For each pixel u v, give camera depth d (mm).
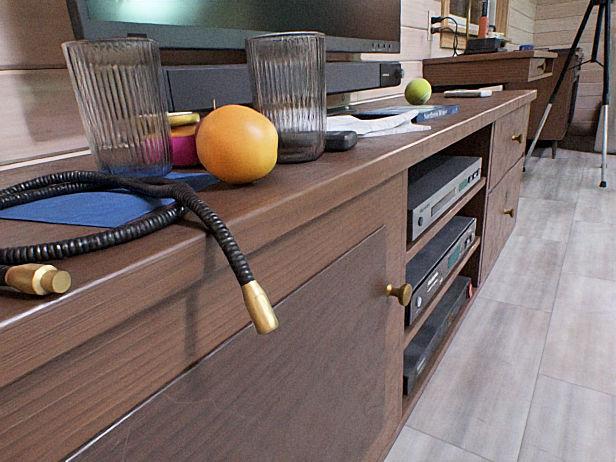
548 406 875
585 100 3926
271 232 297
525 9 3462
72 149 614
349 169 384
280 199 303
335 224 401
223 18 648
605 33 2249
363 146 499
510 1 2860
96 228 266
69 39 585
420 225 637
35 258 212
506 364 1009
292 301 353
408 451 796
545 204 2128
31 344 172
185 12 589
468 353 1058
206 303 273
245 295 234
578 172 2694
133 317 213
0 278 181
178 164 443
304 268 366
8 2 518
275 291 336
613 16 3604
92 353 211
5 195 324
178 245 230
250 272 237
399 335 620
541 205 2117
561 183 2476
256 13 705
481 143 965
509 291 1334
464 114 770
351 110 987
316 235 375
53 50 571
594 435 797
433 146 566
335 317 424
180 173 413
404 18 1502
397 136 559
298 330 369
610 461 742
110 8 500
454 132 639
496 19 2892
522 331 1129
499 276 1434
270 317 233
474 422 850
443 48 1900
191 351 268
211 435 293
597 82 3830
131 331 228
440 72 1689
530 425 832
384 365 570
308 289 372
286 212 308
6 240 255
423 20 1652
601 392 900
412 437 826
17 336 167
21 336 169
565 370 973
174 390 257
